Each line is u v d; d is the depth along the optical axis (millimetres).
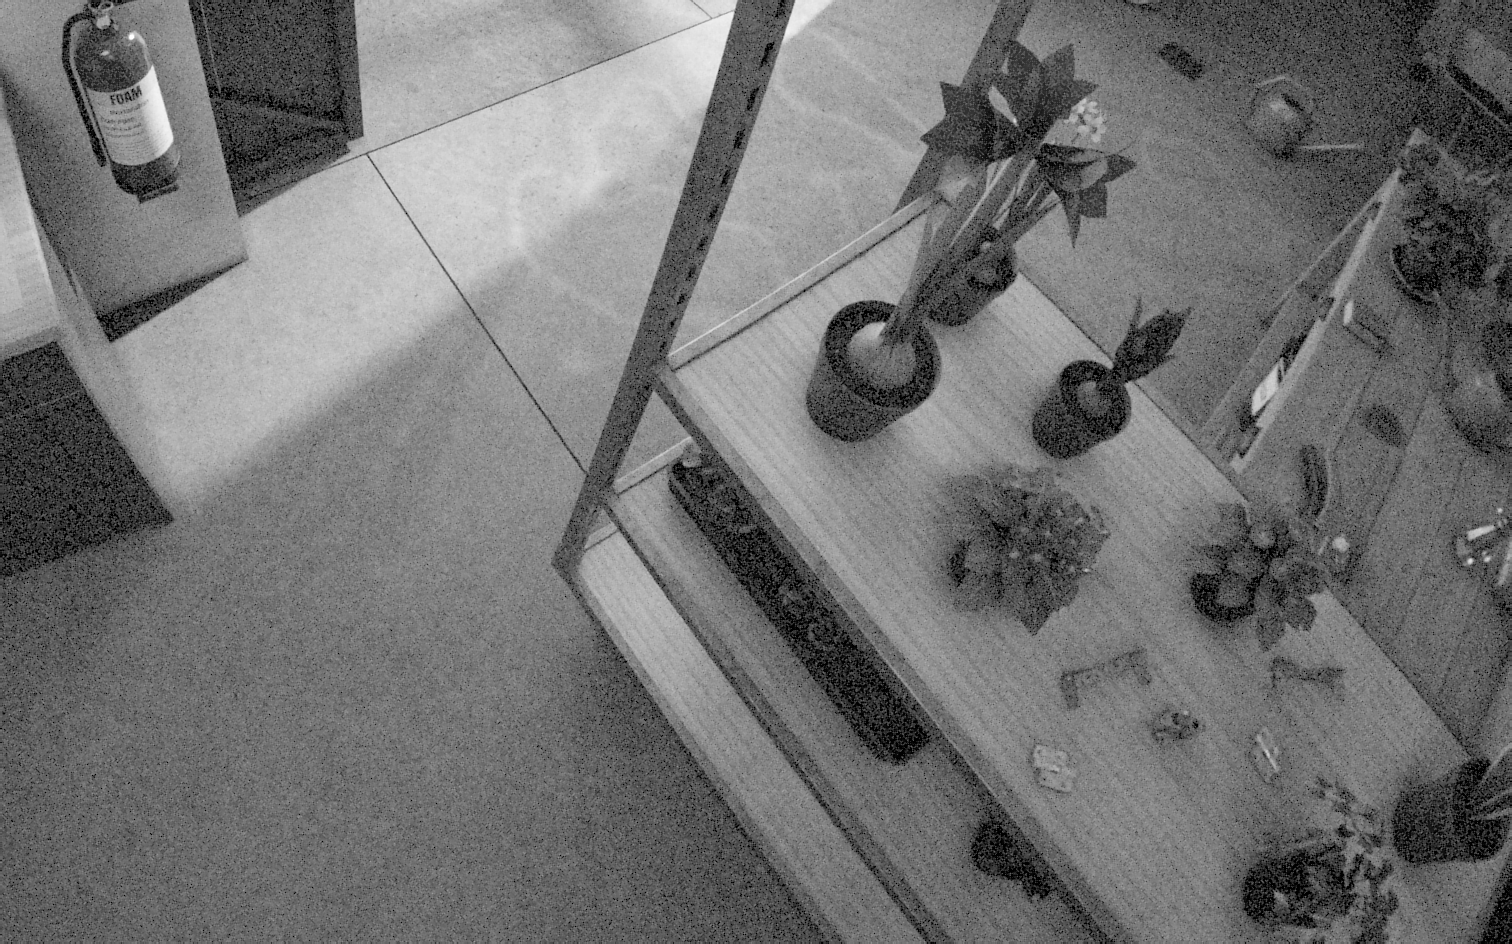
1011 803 602
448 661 1591
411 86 2848
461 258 2356
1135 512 814
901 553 817
